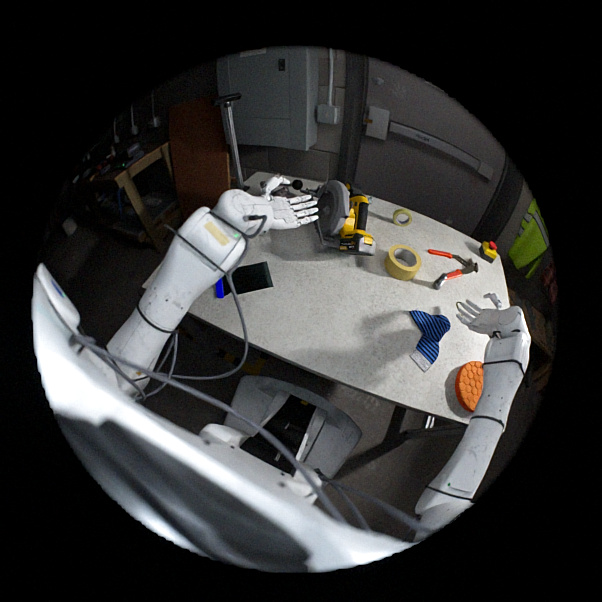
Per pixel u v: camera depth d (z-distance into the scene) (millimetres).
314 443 751
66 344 71
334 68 569
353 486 929
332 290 648
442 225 828
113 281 1647
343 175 1108
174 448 106
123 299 1541
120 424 77
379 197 1332
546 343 788
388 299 632
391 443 1040
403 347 556
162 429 106
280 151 1140
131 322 304
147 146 1293
